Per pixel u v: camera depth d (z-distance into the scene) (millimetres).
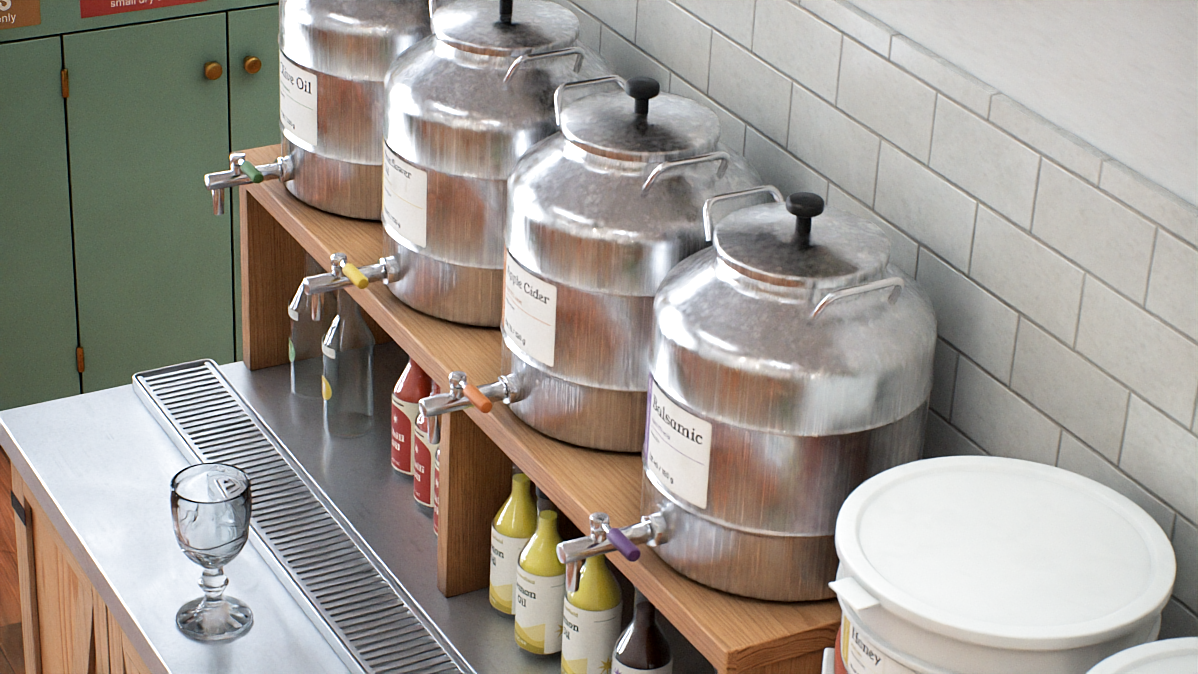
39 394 4654
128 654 2757
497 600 2692
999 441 2281
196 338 4766
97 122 4473
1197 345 2018
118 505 2859
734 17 2541
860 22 2347
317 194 2877
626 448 2437
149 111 4514
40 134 4430
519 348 2454
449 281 2638
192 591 2716
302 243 2870
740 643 2177
